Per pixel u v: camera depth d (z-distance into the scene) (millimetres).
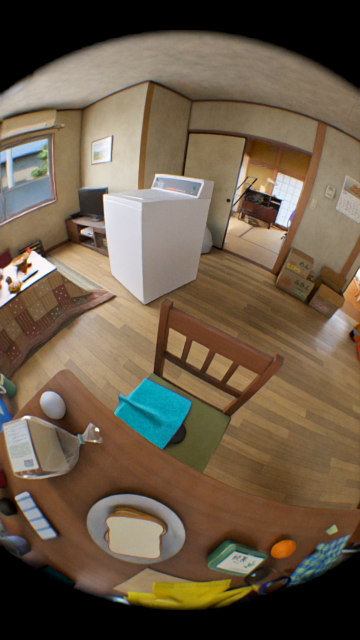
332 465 709
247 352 453
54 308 1394
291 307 1892
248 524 199
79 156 1644
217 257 2454
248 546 141
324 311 1890
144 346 1333
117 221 1258
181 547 146
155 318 1537
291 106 635
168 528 190
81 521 163
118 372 1161
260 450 873
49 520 128
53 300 1371
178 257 1543
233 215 4528
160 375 757
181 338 1425
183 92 894
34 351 1130
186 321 505
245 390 543
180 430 589
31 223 1710
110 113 1015
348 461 690
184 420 623
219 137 1486
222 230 2433
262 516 211
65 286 1422
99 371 1141
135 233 1158
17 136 571
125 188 1758
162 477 289
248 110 1003
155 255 1333
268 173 3749
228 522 209
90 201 1911
